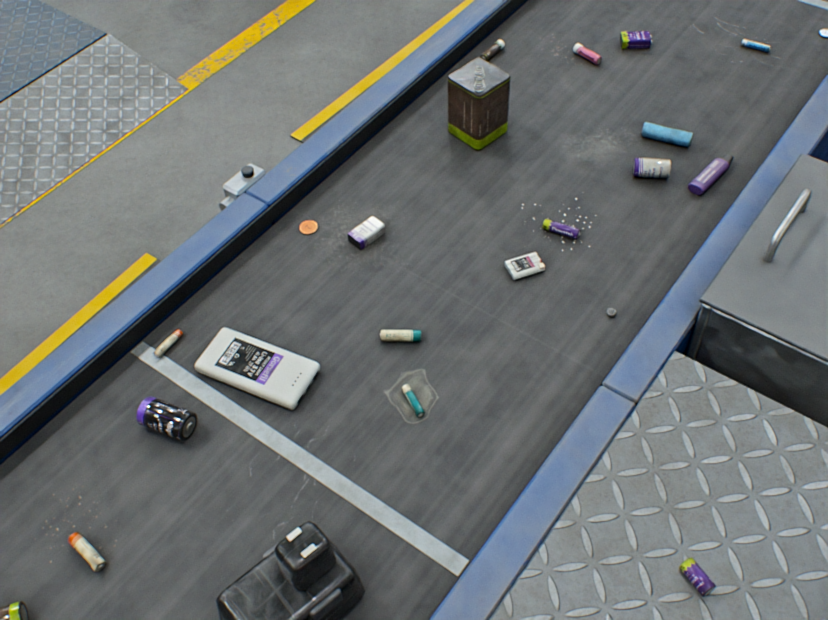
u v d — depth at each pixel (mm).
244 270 1205
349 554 947
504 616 864
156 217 2502
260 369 1081
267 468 1015
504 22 1543
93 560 938
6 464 1031
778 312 1029
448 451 1020
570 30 1521
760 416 993
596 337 1113
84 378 1083
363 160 1334
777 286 1053
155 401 1039
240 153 2658
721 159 1284
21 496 1004
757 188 1217
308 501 987
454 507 976
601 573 887
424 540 953
